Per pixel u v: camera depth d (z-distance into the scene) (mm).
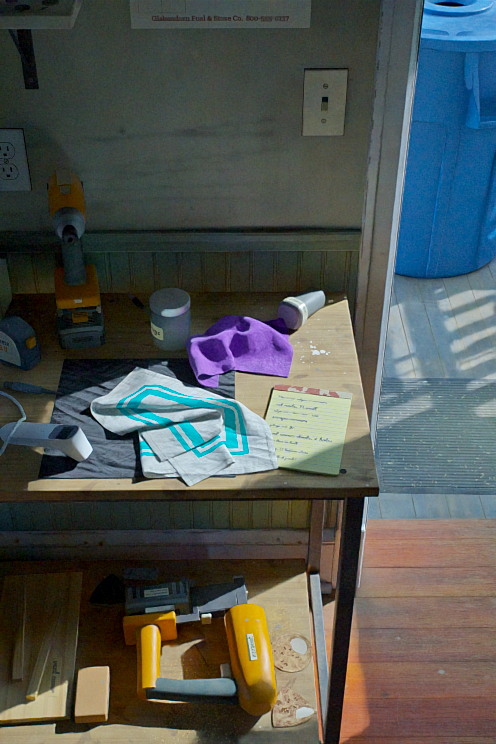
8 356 1613
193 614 2031
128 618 2000
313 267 1814
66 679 1959
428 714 2068
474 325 3202
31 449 1465
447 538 2461
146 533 2231
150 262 1803
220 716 1906
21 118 1633
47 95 1610
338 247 1783
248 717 1905
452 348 3101
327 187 1717
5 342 1595
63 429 1436
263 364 1626
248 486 1402
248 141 1663
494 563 2396
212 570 2197
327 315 1746
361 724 2049
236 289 1841
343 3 1525
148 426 1489
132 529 2235
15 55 1569
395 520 2510
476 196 3236
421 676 2141
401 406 2863
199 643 2041
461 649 2198
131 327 1717
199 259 1800
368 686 2121
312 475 1420
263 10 1520
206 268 1813
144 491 1398
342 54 1574
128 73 1589
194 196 1724
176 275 1821
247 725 1891
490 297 3334
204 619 2040
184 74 1591
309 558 2192
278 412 1526
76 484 1405
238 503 2188
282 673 1983
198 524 2227
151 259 1799
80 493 1399
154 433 1476
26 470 1429
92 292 1660
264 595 2141
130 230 1763
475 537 2464
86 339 1652
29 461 1444
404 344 3118
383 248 1773
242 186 1714
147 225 1759
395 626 2247
